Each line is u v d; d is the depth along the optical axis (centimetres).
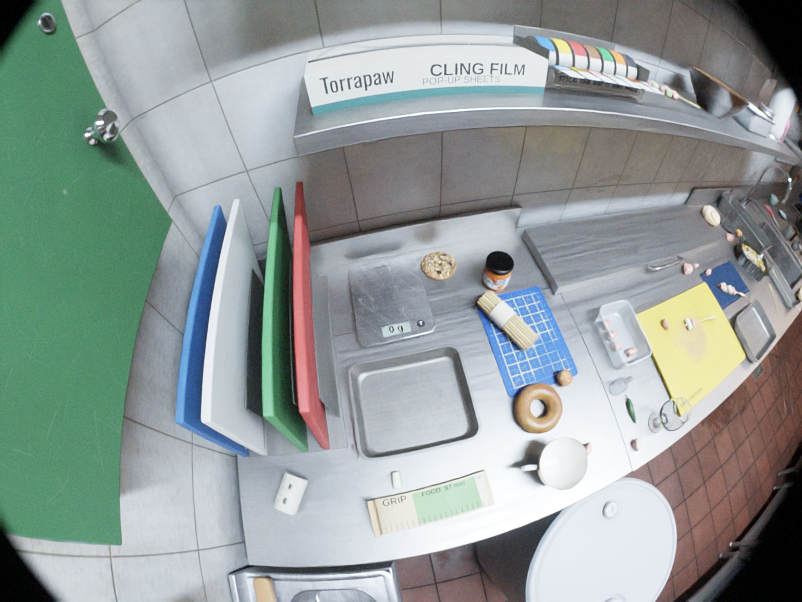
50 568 8.6
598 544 45.4
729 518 65.3
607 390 54.7
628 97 34.4
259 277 70.8
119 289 22.0
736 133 33.1
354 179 63.5
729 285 61.1
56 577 8.6
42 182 12.5
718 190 79.8
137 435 32.4
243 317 53.8
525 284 72.8
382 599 37.5
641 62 43.0
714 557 55.7
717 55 34.9
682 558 65.9
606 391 54.7
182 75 37.0
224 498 48.2
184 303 55.0
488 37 35.8
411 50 30.3
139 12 25.0
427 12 37.6
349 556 42.6
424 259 78.9
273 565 41.2
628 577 37.1
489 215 75.9
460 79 30.5
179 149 47.8
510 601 56.0
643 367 55.8
